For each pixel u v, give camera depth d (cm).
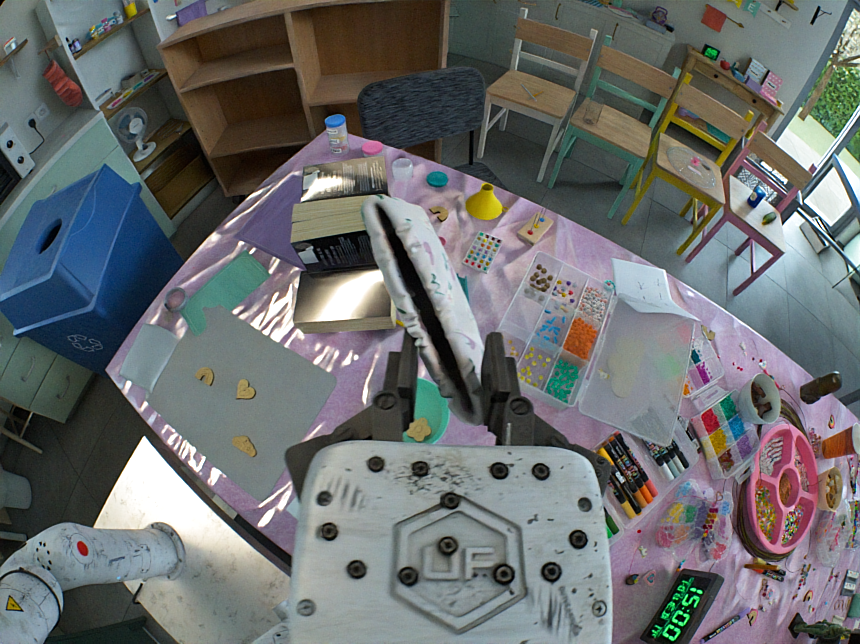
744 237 186.8
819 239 192.0
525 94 155.5
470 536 9.5
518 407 15.0
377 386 59.6
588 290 66.3
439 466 11.1
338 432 13.9
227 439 53.8
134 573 36.8
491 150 200.1
